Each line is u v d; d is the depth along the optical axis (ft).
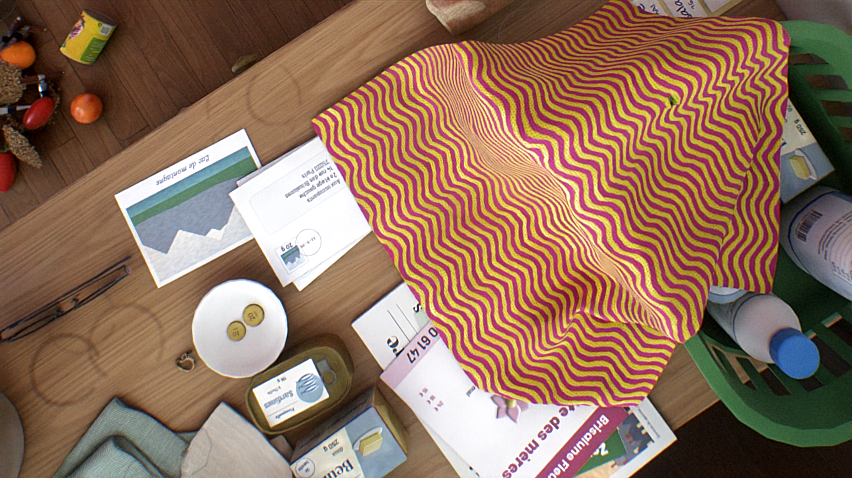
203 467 2.169
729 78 1.881
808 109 2.208
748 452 3.163
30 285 2.244
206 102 2.264
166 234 2.244
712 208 1.935
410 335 2.216
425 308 2.211
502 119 1.723
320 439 2.119
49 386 2.232
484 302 2.198
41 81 4.922
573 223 2.118
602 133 1.751
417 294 2.215
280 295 2.242
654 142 1.907
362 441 2.096
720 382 1.812
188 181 2.250
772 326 1.901
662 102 1.825
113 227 2.250
